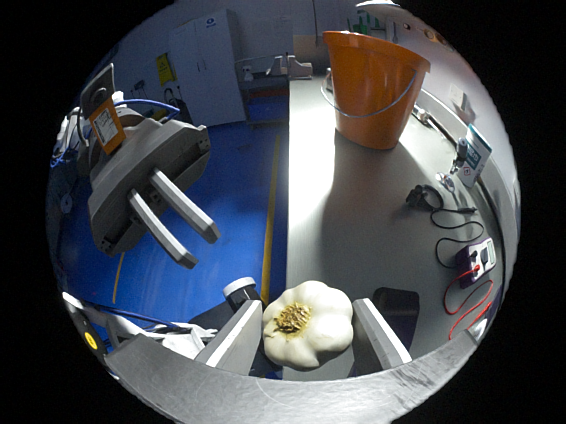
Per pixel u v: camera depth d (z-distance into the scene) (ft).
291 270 0.782
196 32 3.184
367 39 0.510
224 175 5.324
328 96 1.983
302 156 1.229
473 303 0.441
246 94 6.718
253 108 5.843
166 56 4.526
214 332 2.031
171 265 3.698
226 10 2.515
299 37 4.647
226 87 5.672
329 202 0.981
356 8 1.828
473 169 0.819
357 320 0.212
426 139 1.378
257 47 5.145
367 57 0.639
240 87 4.757
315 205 0.977
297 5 3.025
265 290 3.313
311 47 5.051
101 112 0.193
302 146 1.300
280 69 2.498
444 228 0.797
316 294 0.252
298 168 1.158
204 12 2.749
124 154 0.283
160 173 0.300
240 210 4.493
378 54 0.578
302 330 0.209
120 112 0.310
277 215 4.320
